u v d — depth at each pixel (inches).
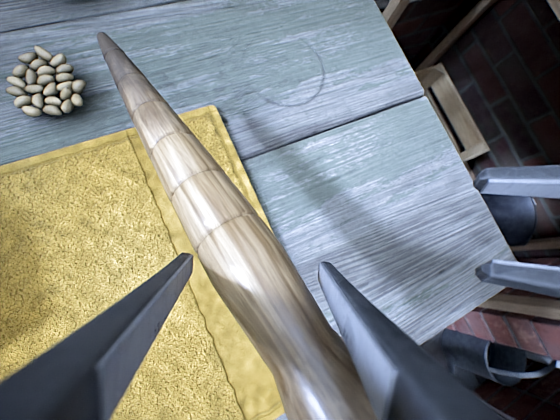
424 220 10.00
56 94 8.00
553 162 34.38
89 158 7.92
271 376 7.73
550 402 37.62
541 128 34.12
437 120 11.04
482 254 10.21
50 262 7.22
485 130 40.34
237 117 9.34
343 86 10.46
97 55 8.81
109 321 2.15
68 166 7.77
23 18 8.57
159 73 9.11
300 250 8.87
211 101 9.28
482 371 39.02
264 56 10.03
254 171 9.08
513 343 29.65
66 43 8.68
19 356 6.70
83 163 7.86
